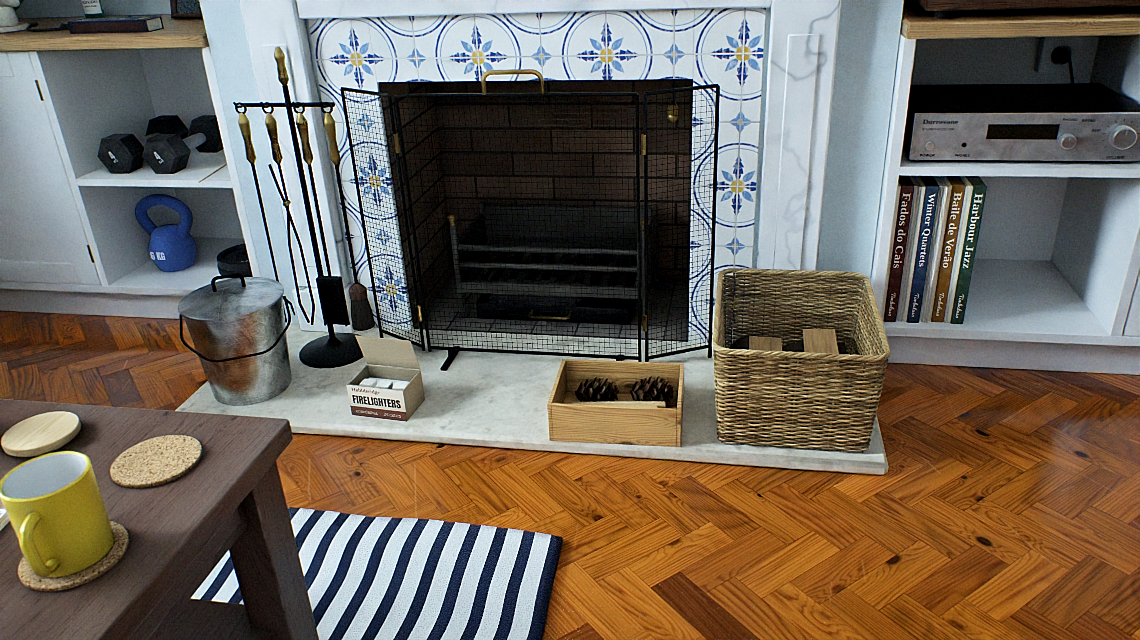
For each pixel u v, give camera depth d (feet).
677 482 5.367
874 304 5.627
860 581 4.541
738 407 5.375
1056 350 6.272
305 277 7.079
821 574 4.600
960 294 6.183
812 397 5.238
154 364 7.091
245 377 6.132
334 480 5.550
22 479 2.785
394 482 5.502
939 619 4.285
